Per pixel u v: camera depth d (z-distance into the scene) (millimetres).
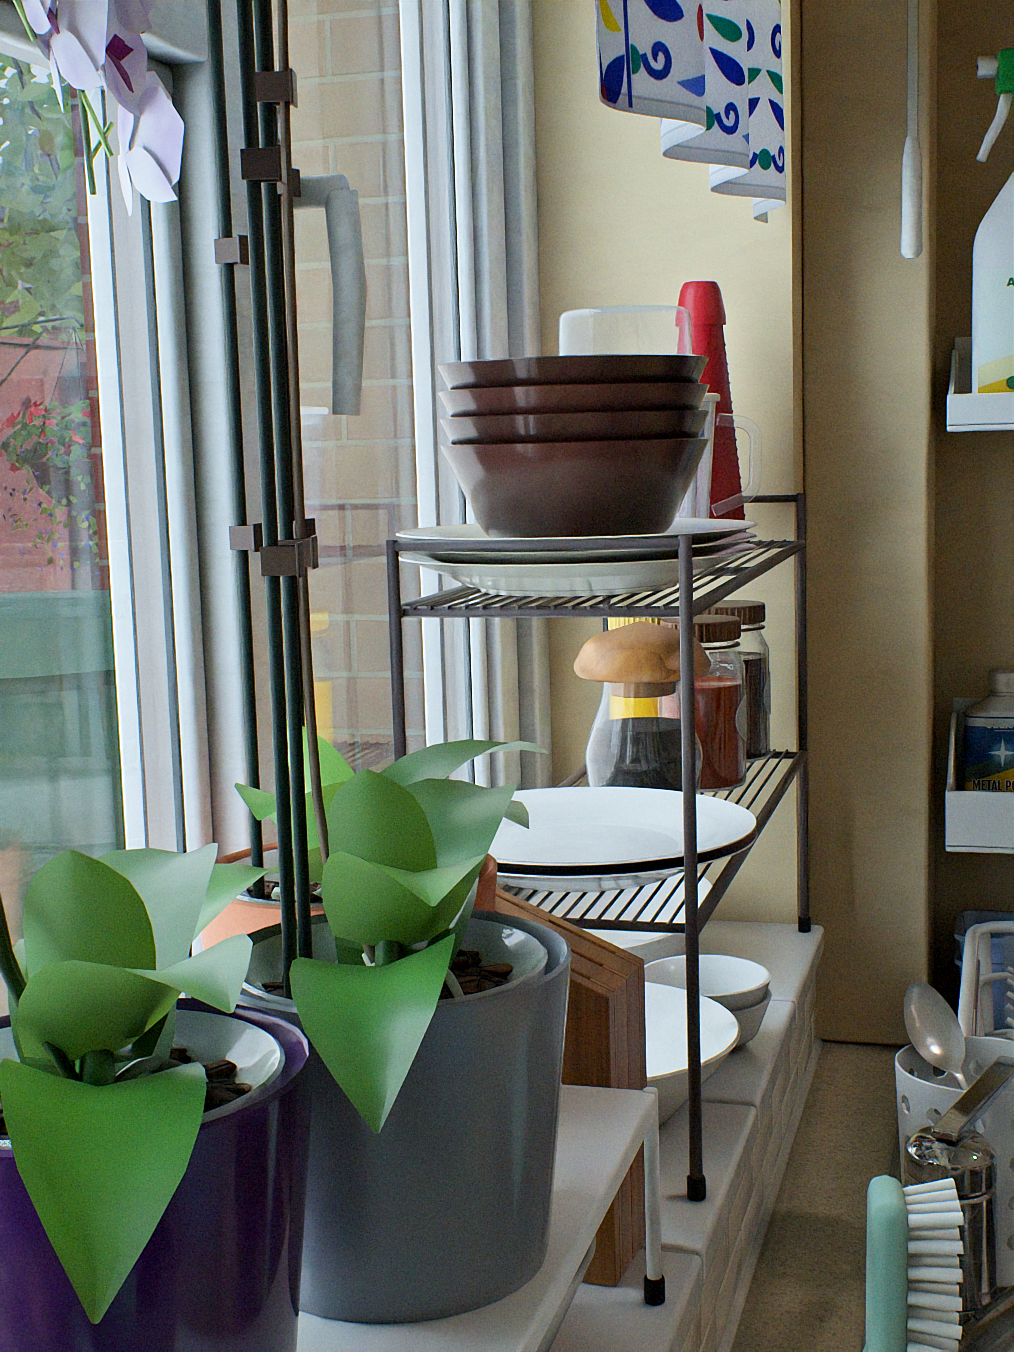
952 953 1609
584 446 930
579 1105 796
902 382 1428
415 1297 604
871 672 1466
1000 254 1381
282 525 641
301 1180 535
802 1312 1061
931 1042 1145
